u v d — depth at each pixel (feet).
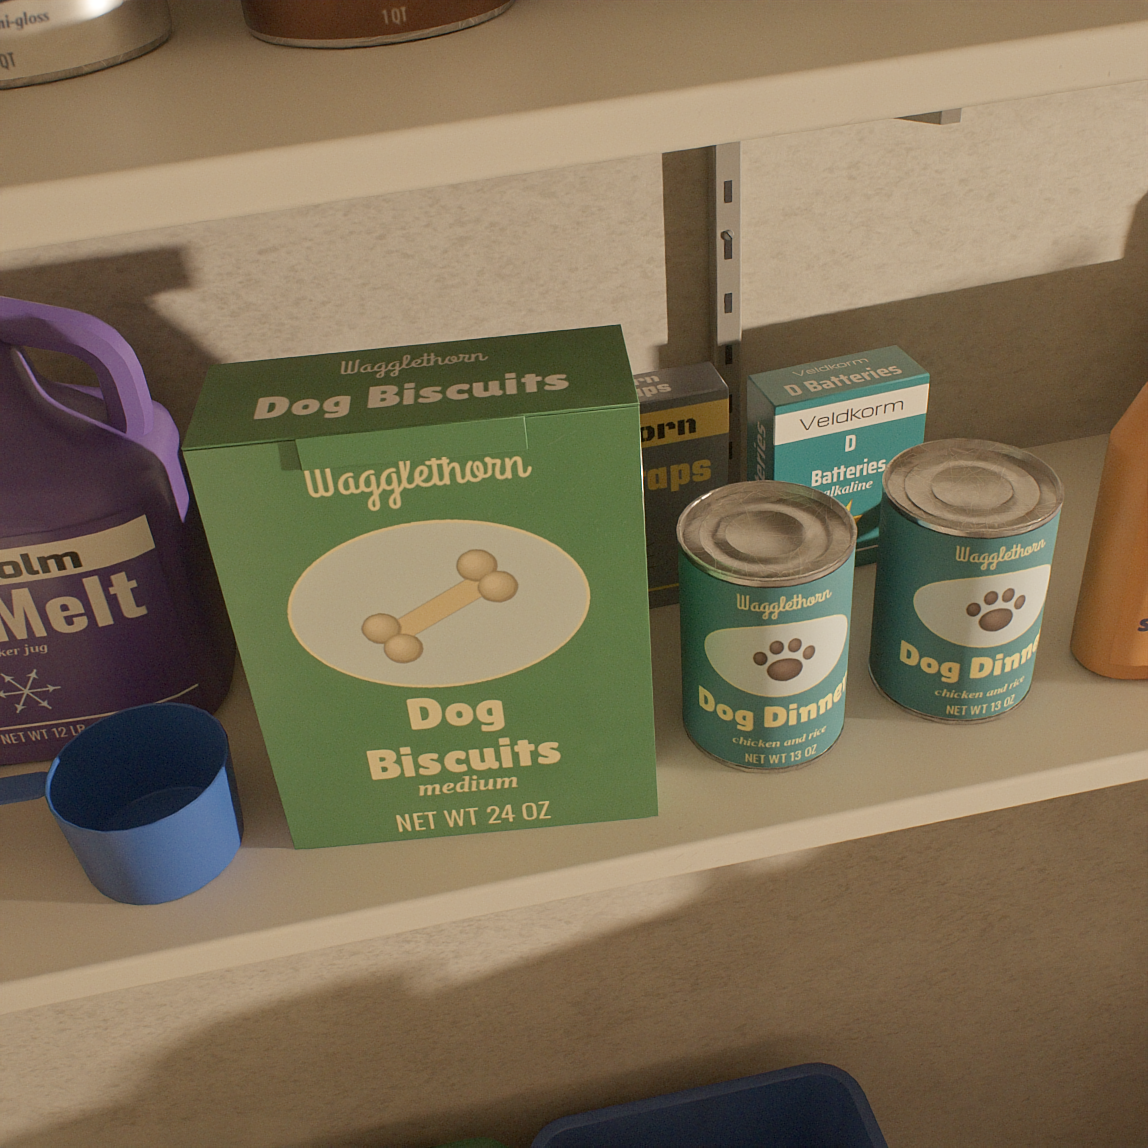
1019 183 2.374
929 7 1.428
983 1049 3.967
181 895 1.873
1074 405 2.675
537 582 1.671
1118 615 1.997
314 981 3.242
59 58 1.487
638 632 1.724
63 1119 3.364
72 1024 3.169
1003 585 1.871
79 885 1.918
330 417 1.565
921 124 2.277
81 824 1.946
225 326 2.252
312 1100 3.508
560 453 1.562
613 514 1.615
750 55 1.339
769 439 2.193
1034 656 2.021
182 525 2.042
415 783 1.866
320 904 1.848
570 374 1.600
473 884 1.853
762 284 2.394
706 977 3.520
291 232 2.182
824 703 1.928
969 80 1.310
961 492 1.921
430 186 1.273
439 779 1.864
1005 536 1.822
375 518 1.605
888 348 2.265
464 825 1.919
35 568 1.919
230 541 1.615
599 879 1.878
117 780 2.009
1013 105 2.288
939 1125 4.170
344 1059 3.435
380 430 1.529
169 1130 3.469
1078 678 2.086
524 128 1.256
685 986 3.525
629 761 1.858
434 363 1.657
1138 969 3.877
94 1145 3.447
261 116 1.317
